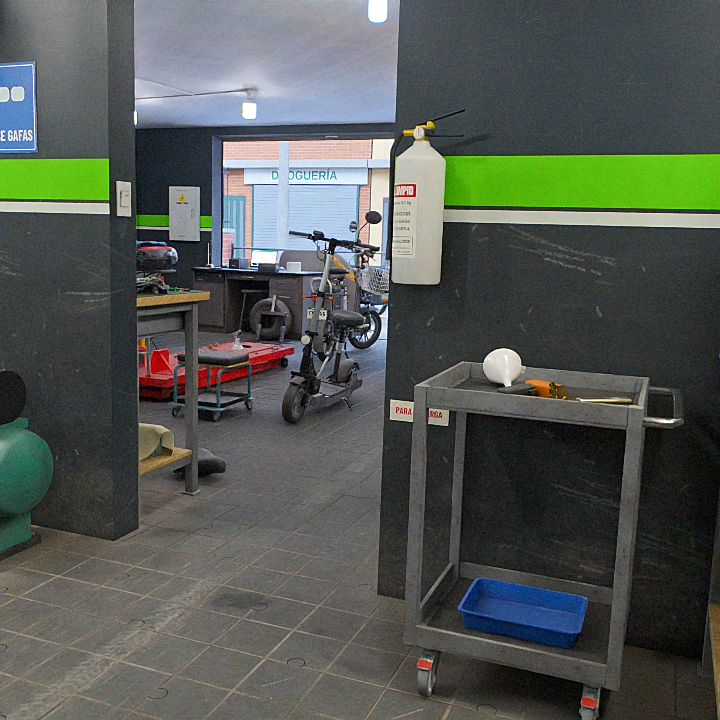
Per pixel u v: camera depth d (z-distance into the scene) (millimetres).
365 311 7887
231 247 12338
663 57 1985
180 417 4768
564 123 2090
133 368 2841
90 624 2215
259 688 1928
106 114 2608
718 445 2050
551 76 2088
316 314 4697
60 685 1912
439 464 2335
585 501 2193
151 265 7661
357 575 2599
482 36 2139
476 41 2147
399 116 2250
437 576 2382
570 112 2081
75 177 2683
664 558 2135
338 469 3795
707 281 2012
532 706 1891
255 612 2319
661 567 2140
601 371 2134
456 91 2183
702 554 2098
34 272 2798
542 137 2115
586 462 2179
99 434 2782
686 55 1966
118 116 2653
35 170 2741
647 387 1969
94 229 2681
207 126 9611
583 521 2202
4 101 2749
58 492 2884
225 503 3257
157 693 1892
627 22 2005
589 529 2198
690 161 1992
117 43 2618
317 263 9163
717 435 2048
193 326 3249
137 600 2371
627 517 1686
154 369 5274
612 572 2190
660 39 1983
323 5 4494
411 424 2352
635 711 1885
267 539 2883
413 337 2316
